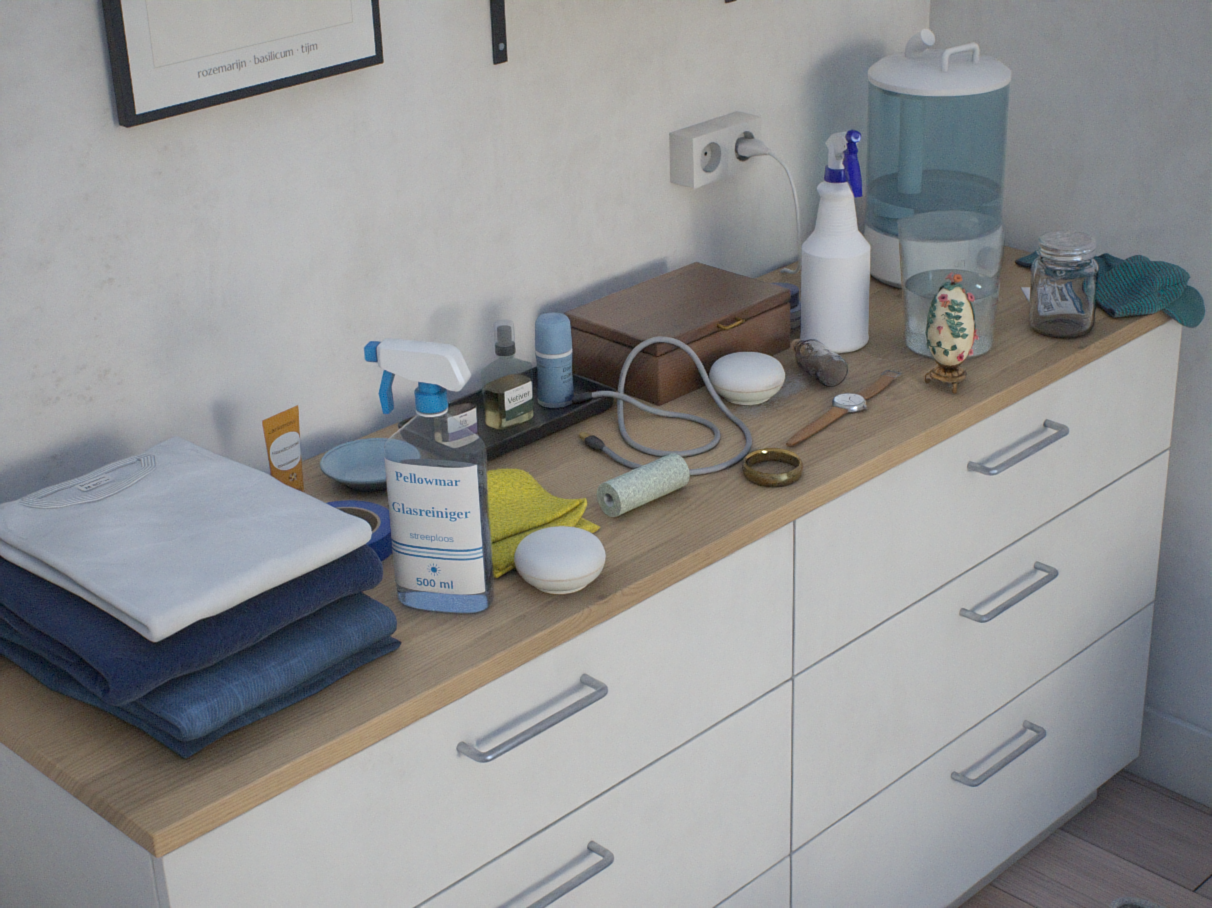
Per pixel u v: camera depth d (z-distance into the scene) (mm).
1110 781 3007
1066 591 2594
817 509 2128
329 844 1735
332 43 2070
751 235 2701
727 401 2322
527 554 1904
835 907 2397
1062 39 2704
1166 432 2671
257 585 1695
